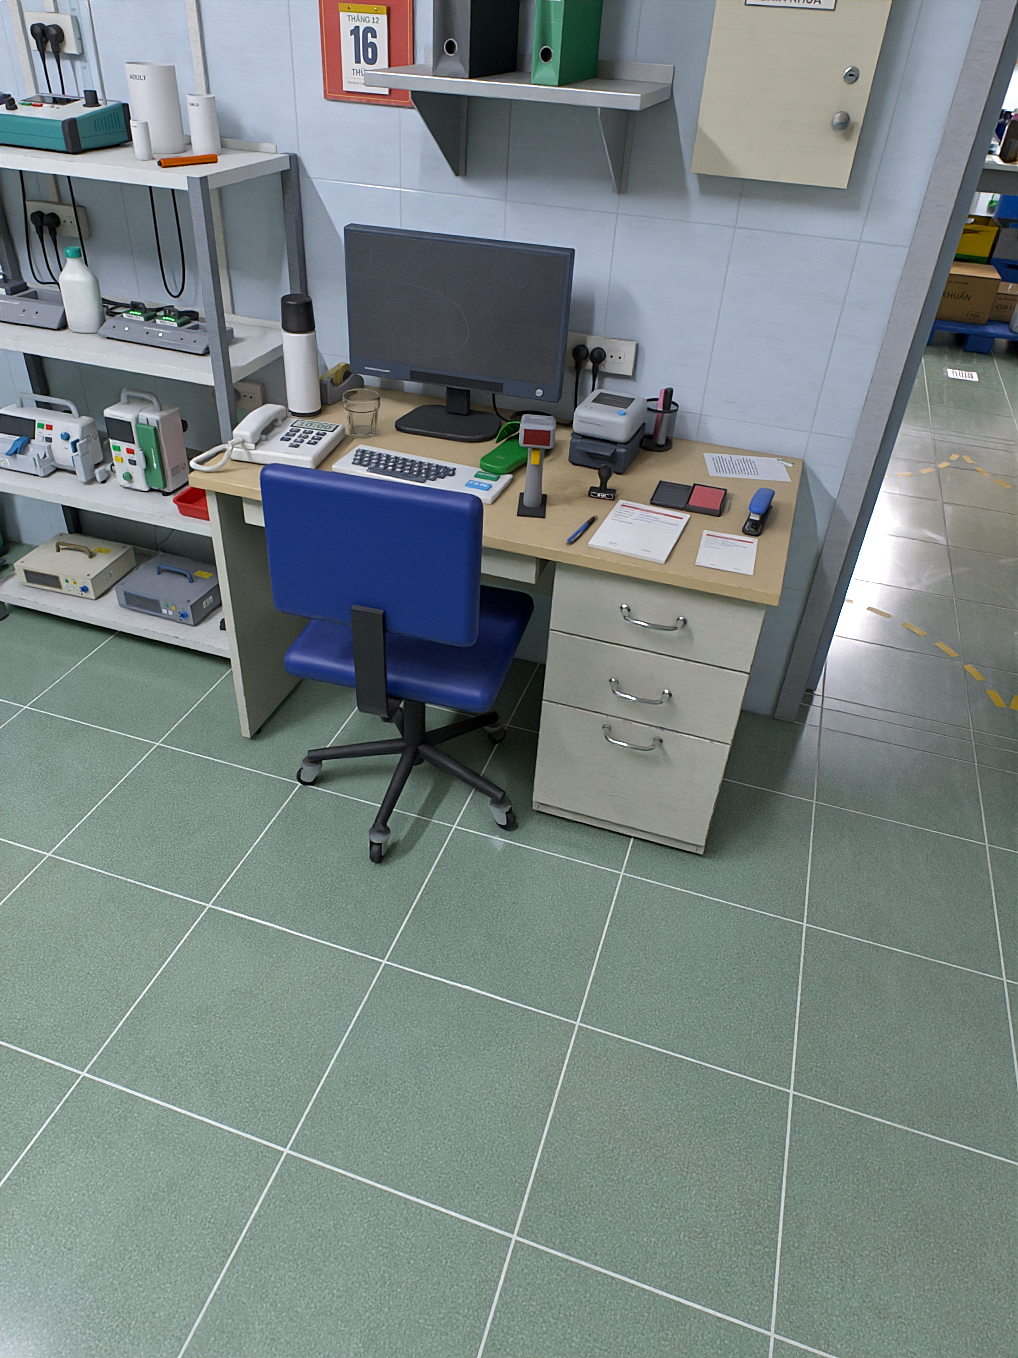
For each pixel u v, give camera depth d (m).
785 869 2.111
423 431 2.122
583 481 1.978
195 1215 1.463
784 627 2.400
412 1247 1.441
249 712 2.313
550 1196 1.512
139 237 2.362
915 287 1.873
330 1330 1.347
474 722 2.299
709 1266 1.441
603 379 2.189
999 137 6.110
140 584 2.618
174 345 2.140
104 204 2.342
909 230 1.831
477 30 1.649
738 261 1.958
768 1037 1.765
